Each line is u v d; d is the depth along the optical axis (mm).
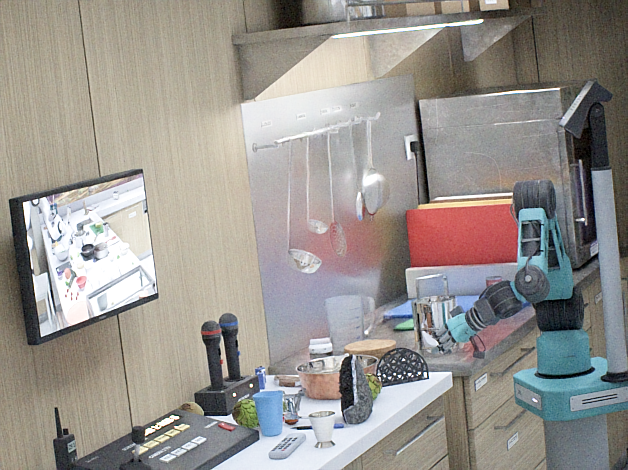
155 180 4105
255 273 4587
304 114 4935
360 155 5320
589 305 5603
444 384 4191
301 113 4916
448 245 5423
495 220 5331
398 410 3892
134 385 3960
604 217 3902
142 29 4084
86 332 3778
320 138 5034
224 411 4057
